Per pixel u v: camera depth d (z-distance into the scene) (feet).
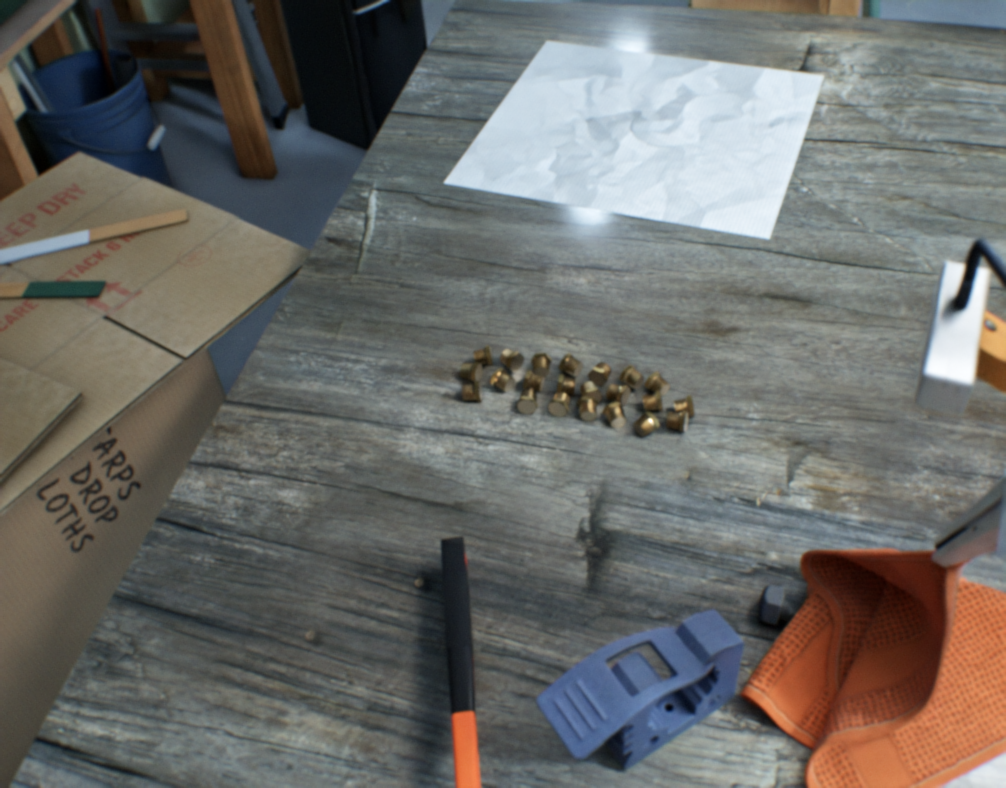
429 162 4.331
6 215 4.708
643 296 3.635
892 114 4.367
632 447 3.140
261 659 2.705
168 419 4.333
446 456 3.162
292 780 2.465
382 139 4.483
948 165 4.079
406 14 8.367
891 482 2.983
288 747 2.526
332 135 9.223
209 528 3.025
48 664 4.191
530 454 3.146
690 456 3.100
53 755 2.541
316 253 3.934
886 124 4.315
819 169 4.112
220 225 4.533
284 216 8.428
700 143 4.298
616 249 3.834
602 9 5.226
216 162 9.077
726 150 4.249
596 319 3.565
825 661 2.540
